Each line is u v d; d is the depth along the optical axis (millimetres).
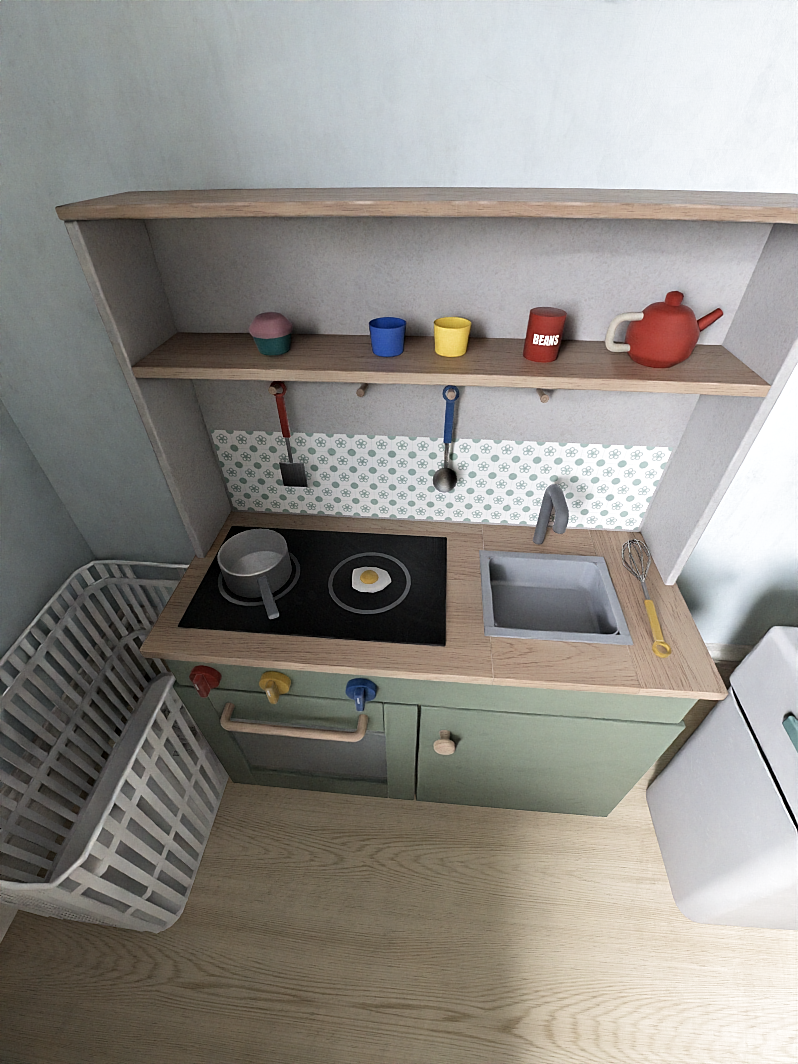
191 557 967
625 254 518
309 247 543
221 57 460
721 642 995
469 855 869
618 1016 700
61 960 754
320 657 601
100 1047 677
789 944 758
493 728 673
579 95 456
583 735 664
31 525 828
